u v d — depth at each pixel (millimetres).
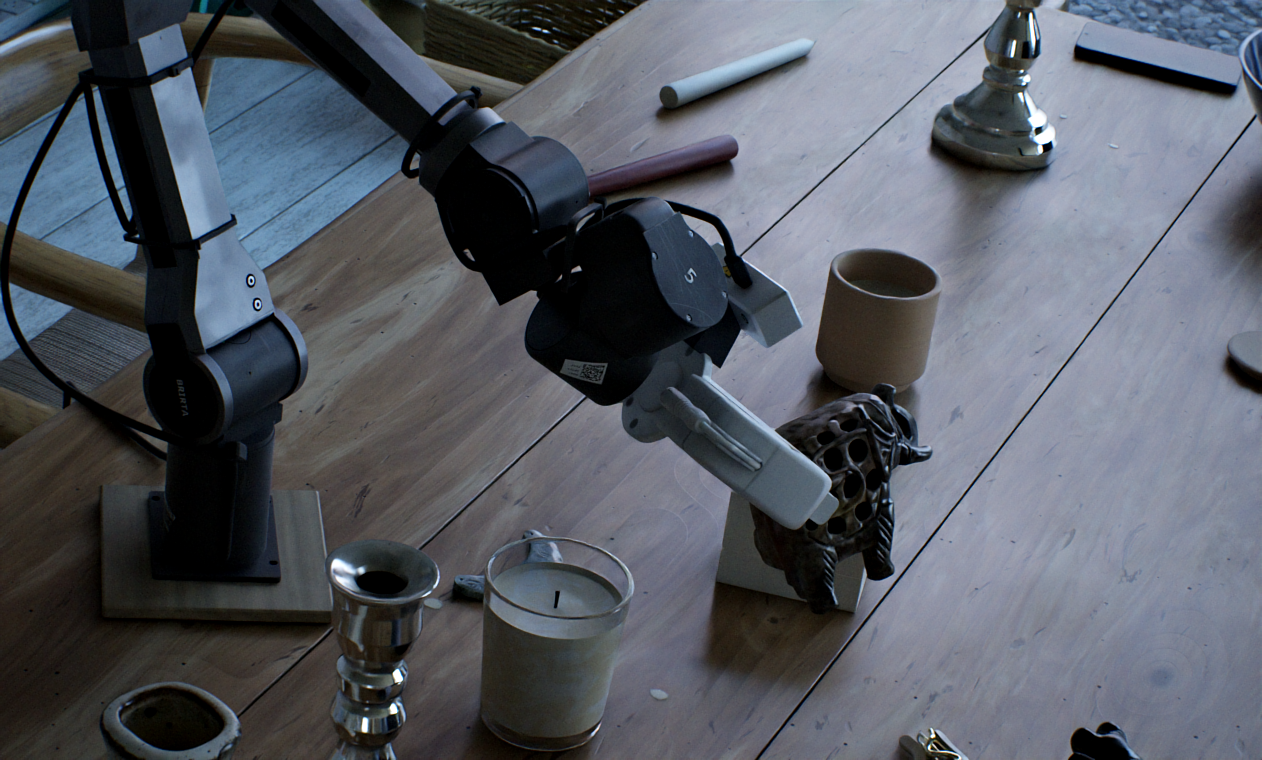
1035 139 2516
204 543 1804
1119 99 2683
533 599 1716
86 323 2738
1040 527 2009
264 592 1806
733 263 1628
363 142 4191
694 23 2702
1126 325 2288
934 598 1916
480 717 1742
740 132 2506
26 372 2650
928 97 2625
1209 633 1920
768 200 2398
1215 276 2385
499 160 1598
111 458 1934
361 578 1459
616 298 1571
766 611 1879
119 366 2688
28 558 1821
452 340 2131
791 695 1802
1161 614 1933
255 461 1787
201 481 1783
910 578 1933
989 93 2517
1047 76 2707
